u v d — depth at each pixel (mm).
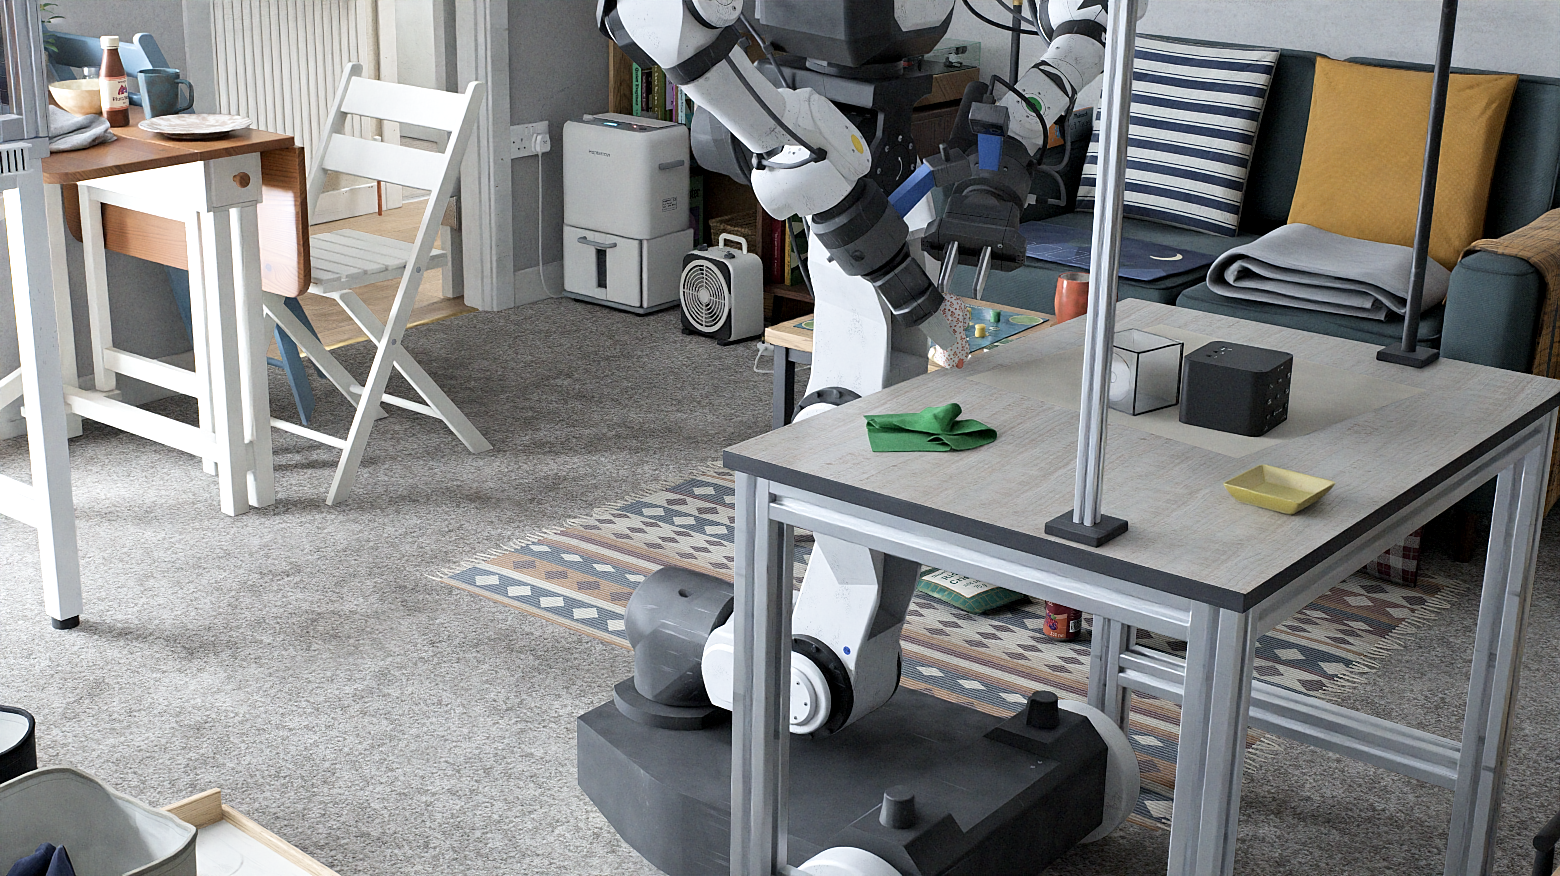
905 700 2955
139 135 3916
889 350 2534
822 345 2585
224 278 3944
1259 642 3584
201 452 4156
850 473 2171
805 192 2235
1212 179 4554
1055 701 2781
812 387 2611
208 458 4146
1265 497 2076
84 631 3544
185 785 3028
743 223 5931
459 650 3499
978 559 2082
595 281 5632
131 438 4530
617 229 5531
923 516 2087
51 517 3477
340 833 2903
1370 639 3610
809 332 3825
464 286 5662
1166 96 4621
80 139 3768
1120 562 1953
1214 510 2085
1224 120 4547
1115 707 3017
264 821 2932
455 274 5701
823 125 2173
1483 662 2643
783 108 2168
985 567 2066
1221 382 2315
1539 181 4259
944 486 2138
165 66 4130
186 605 3660
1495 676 2637
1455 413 2414
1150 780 3091
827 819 2620
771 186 2241
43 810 2328
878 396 2434
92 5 4464
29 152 3289
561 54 5613
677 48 2070
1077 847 2905
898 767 2759
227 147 3826
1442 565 3959
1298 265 3991
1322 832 2960
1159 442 2290
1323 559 2011
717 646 2759
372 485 4272
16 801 2299
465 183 5553
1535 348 3811
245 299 3998
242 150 3853
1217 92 4554
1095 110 5158
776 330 3835
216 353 3990
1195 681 1944
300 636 3542
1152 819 2985
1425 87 4288
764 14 2453
